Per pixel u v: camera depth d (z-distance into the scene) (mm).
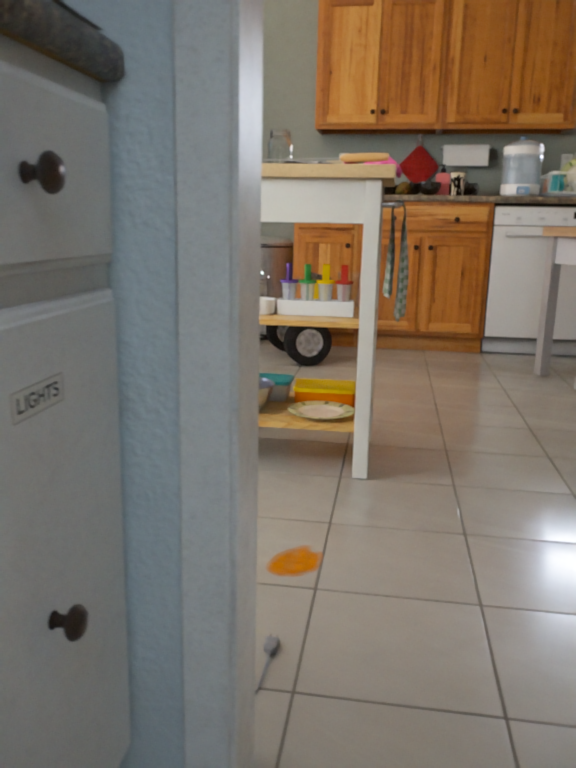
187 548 786
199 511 773
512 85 4047
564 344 4142
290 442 2420
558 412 2882
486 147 4335
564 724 1071
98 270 711
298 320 2006
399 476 2112
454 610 1381
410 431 2576
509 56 4011
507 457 2306
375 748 1013
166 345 750
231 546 792
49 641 604
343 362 3839
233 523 786
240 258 724
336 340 4336
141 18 678
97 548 697
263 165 1896
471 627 1324
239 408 761
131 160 711
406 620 1343
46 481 583
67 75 623
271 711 1086
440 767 980
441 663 1213
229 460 756
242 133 702
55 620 602
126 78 694
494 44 4017
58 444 601
